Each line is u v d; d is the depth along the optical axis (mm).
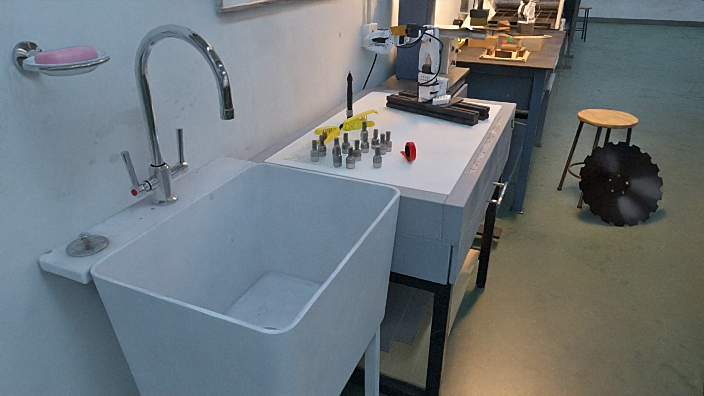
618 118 2695
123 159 928
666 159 3475
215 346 753
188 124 1155
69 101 867
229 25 1225
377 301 1111
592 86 5309
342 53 1849
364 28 1963
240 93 1317
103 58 746
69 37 846
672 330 1926
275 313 1192
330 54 1760
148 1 985
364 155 1376
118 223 960
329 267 1255
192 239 1047
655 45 7495
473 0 3831
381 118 1675
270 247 1310
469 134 1526
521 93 2561
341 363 960
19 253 835
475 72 2613
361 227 1170
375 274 1038
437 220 1140
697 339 1881
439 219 1137
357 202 1150
